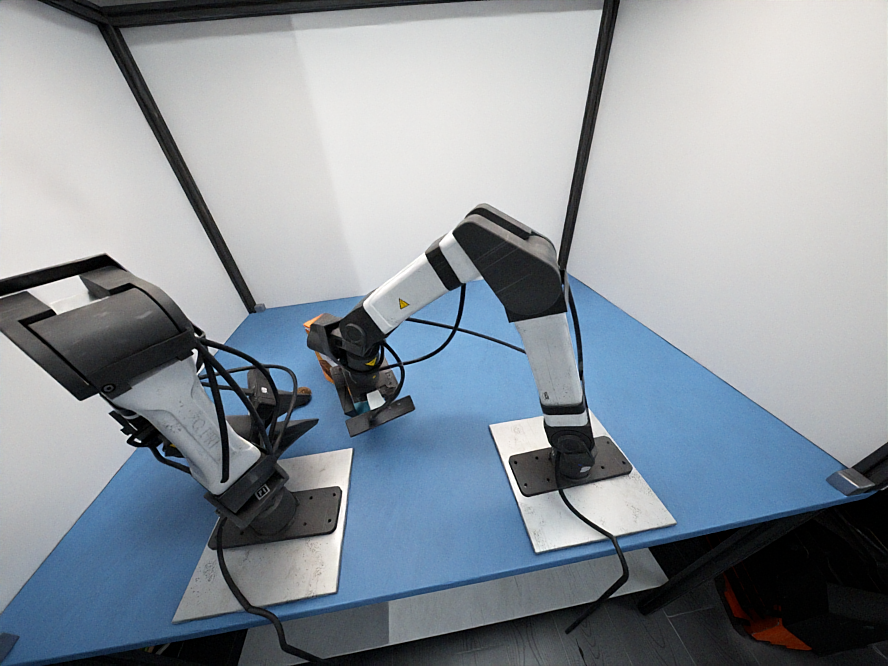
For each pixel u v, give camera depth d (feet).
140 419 1.237
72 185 1.800
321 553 1.335
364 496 1.570
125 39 2.218
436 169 3.047
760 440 1.638
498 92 2.740
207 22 2.230
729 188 1.827
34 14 1.703
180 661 1.907
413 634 2.604
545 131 2.980
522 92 2.765
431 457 1.733
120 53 2.193
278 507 1.333
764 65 1.565
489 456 1.706
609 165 2.817
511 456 1.630
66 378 0.654
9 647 1.144
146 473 1.801
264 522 1.303
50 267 0.788
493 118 2.855
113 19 2.090
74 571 1.372
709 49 1.816
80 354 0.669
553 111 2.888
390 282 1.178
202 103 2.497
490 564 1.269
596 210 3.099
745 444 1.626
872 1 1.183
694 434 1.707
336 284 3.635
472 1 2.365
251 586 1.250
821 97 1.375
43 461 1.479
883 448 1.280
